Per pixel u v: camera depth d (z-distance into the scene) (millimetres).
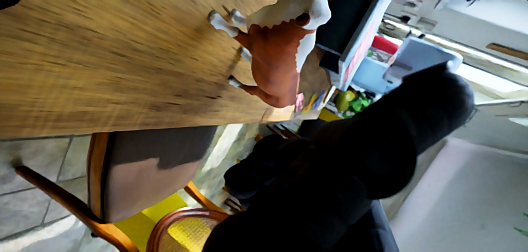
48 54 98
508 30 972
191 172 960
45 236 1073
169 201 1276
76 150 985
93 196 671
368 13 378
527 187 2735
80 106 121
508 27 963
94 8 104
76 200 746
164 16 136
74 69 109
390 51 879
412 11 1172
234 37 170
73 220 1168
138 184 693
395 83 610
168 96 174
